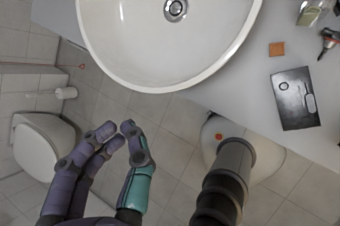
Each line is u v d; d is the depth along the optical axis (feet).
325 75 1.311
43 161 4.310
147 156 0.385
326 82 1.315
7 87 4.403
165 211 5.052
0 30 4.328
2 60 4.629
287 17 1.344
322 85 1.326
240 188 2.045
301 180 3.653
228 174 2.145
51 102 5.581
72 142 4.922
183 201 4.780
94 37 1.562
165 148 4.742
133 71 1.629
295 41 1.347
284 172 3.749
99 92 5.301
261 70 1.461
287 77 1.326
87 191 0.421
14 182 5.436
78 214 0.380
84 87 5.495
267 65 1.440
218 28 1.455
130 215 0.316
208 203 1.723
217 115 3.395
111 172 5.607
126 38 1.760
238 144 3.020
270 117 1.488
